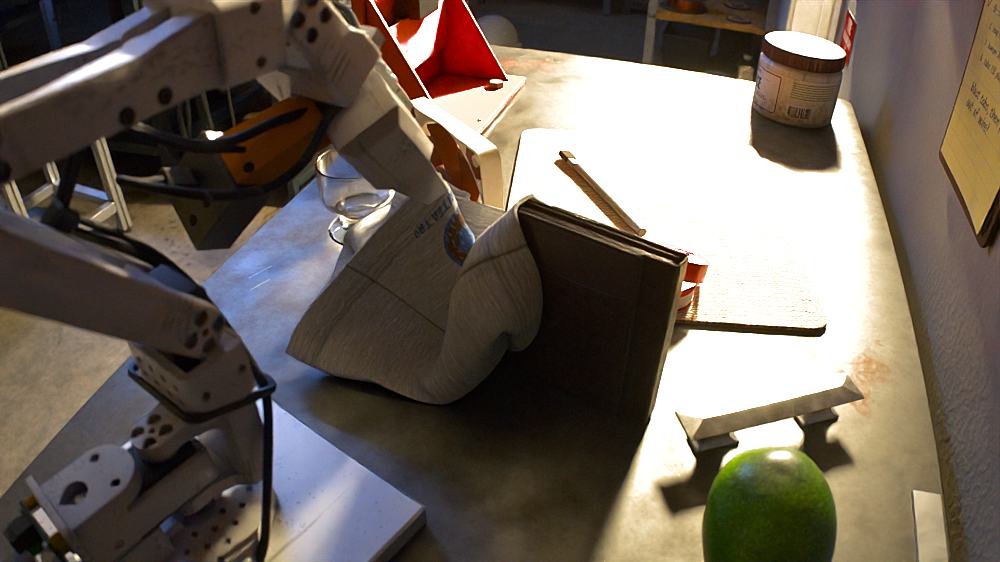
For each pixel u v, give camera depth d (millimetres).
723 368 445
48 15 2957
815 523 267
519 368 441
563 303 386
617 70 892
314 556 314
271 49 234
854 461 379
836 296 507
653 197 614
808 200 626
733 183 640
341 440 393
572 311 385
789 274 523
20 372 1638
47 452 371
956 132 471
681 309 486
